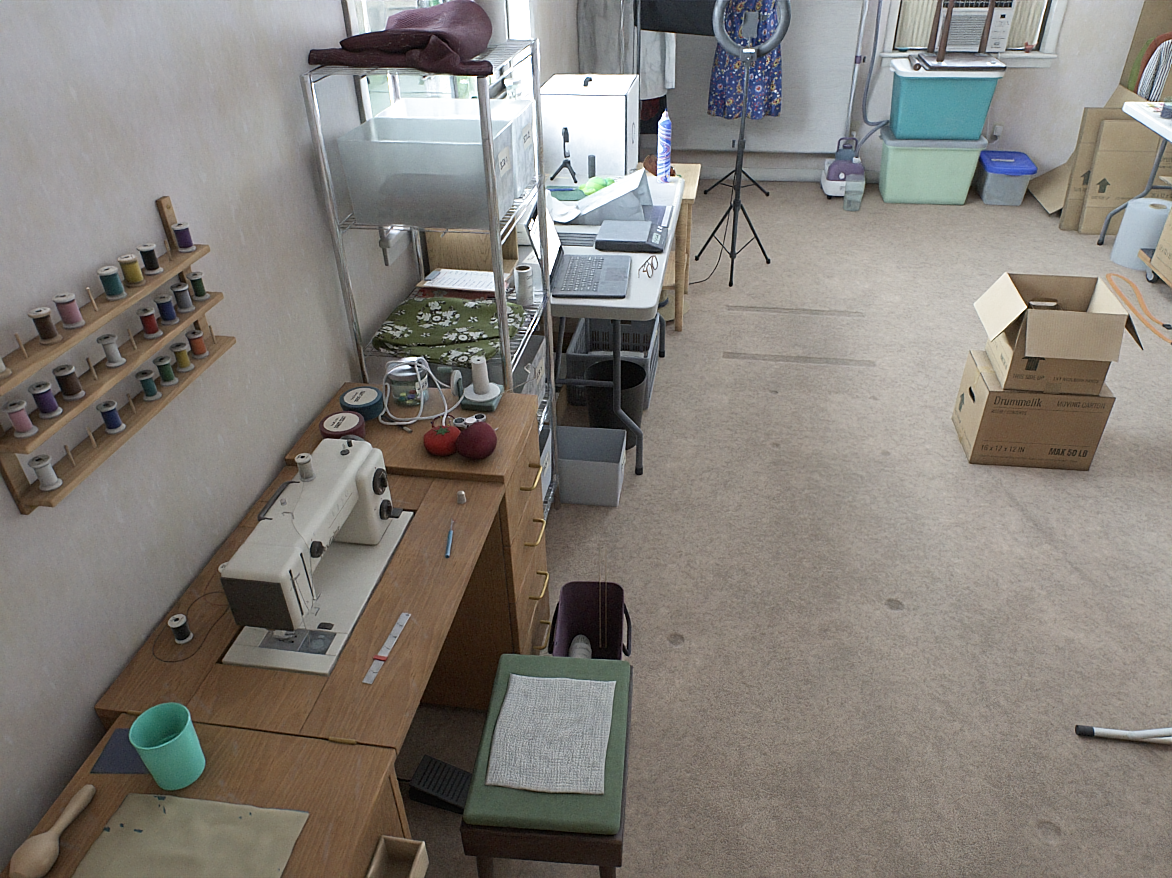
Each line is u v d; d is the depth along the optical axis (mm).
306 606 1326
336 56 1767
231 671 1331
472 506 1668
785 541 2719
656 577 2593
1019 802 1945
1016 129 5471
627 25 4660
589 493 2863
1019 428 2942
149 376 1301
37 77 1111
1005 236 4913
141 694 1297
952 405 3384
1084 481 2950
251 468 1699
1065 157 5516
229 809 1130
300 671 1334
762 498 2908
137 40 1290
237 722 1250
